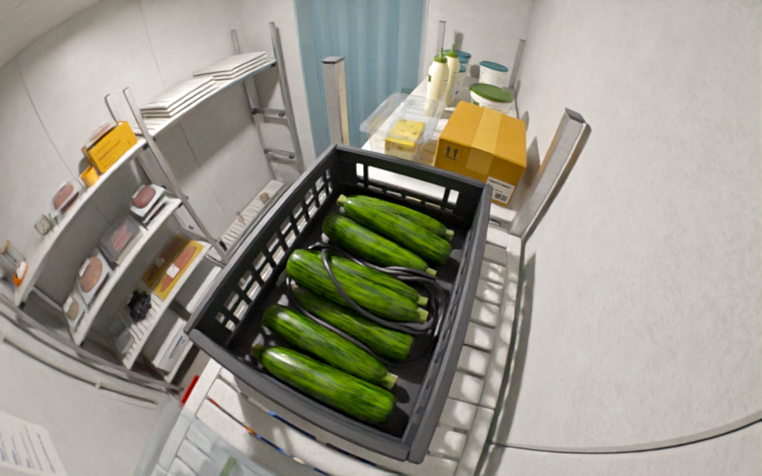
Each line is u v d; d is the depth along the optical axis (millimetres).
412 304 336
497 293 414
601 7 194
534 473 156
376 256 406
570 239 296
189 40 1077
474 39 1069
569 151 319
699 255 76
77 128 643
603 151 237
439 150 516
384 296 330
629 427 87
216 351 232
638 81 149
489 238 487
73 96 538
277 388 218
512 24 912
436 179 422
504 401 312
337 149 457
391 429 281
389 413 260
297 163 2204
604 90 231
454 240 468
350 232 420
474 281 289
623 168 189
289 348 347
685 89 79
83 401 446
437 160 538
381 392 280
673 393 64
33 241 471
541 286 352
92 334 949
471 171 517
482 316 390
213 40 1246
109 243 983
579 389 168
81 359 665
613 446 91
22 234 426
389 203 463
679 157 101
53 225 527
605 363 148
